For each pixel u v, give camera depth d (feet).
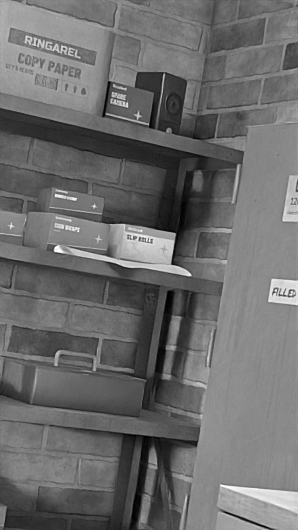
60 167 10.753
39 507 10.778
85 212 10.029
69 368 9.998
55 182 10.736
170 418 10.528
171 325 11.147
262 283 8.516
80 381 9.833
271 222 8.539
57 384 9.742
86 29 9.635
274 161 8.622
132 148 11.016
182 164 11.196
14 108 9.237
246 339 8.570
